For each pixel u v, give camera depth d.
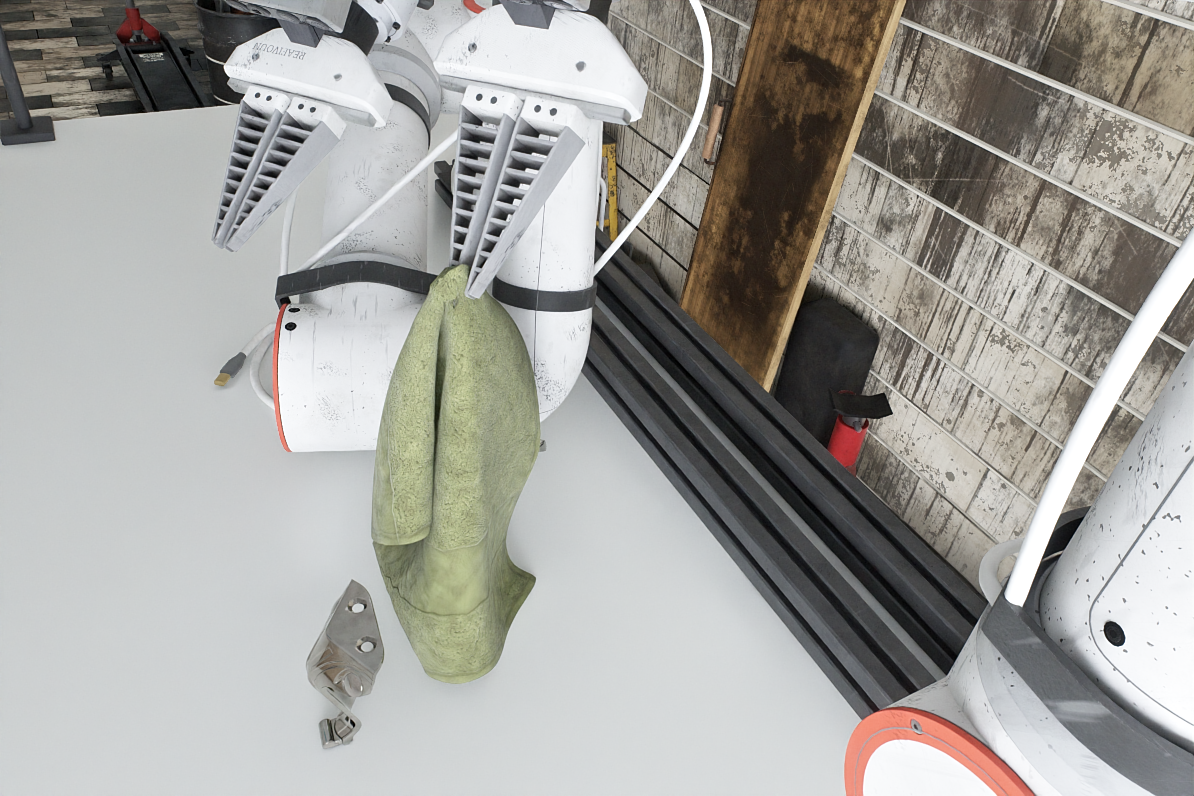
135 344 0.830
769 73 1.892
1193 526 0.224
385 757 0.535
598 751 0.550
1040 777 0.274
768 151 1.936
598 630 0.621
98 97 3.538
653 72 2.477
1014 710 0.278
